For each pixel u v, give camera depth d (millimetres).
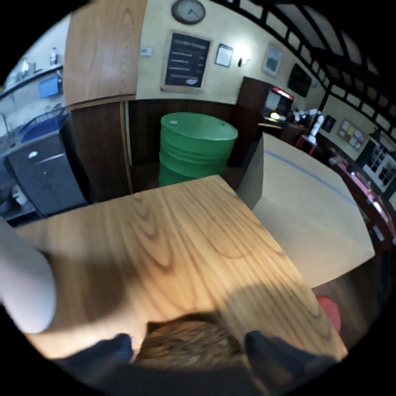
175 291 134
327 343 72
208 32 971
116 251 151
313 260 601
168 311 117
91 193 1467
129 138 1627
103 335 80
